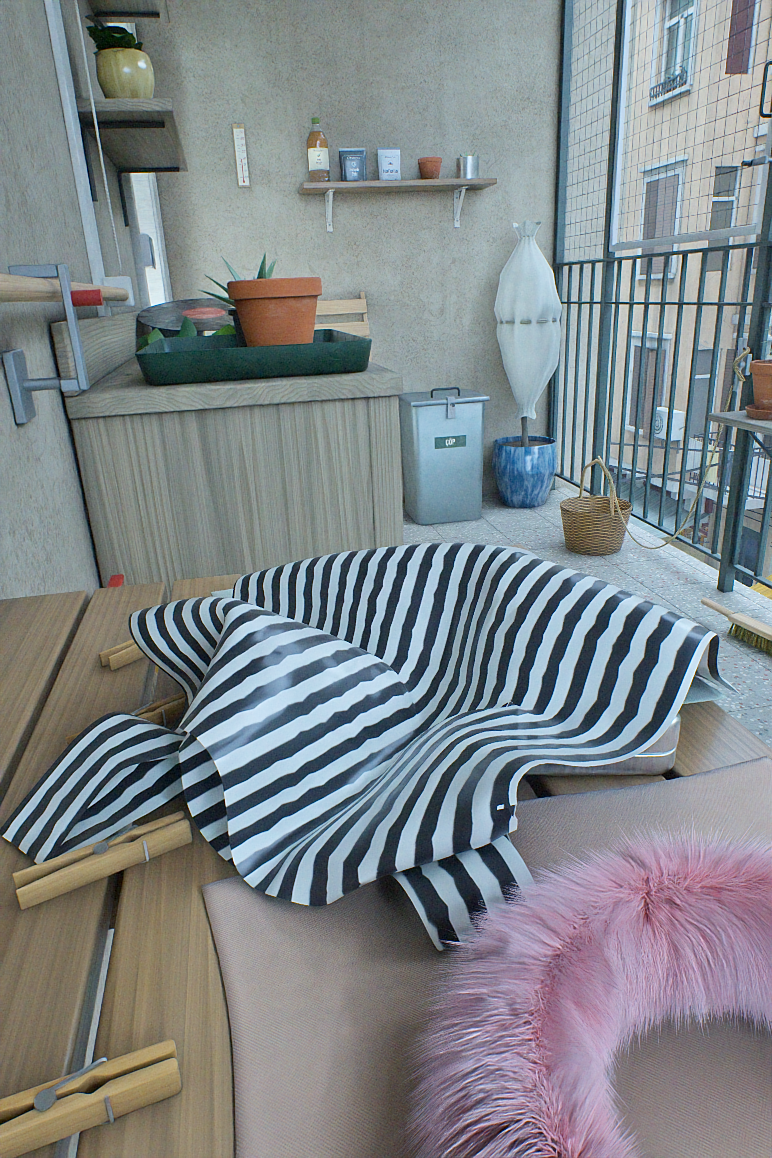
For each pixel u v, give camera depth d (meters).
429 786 0.289
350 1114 0.222
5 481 0.695
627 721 0.335
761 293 2.110
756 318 2.141
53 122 1.118
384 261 3.252
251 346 1.119
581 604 0.378
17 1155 0.215
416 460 3.181
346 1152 0.212
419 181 3.005
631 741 0.322
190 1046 0.245
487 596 0.419
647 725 0.329
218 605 0.382
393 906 0.296
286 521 1.084
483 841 0.272
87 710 0.451
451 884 0.275
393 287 3.297
